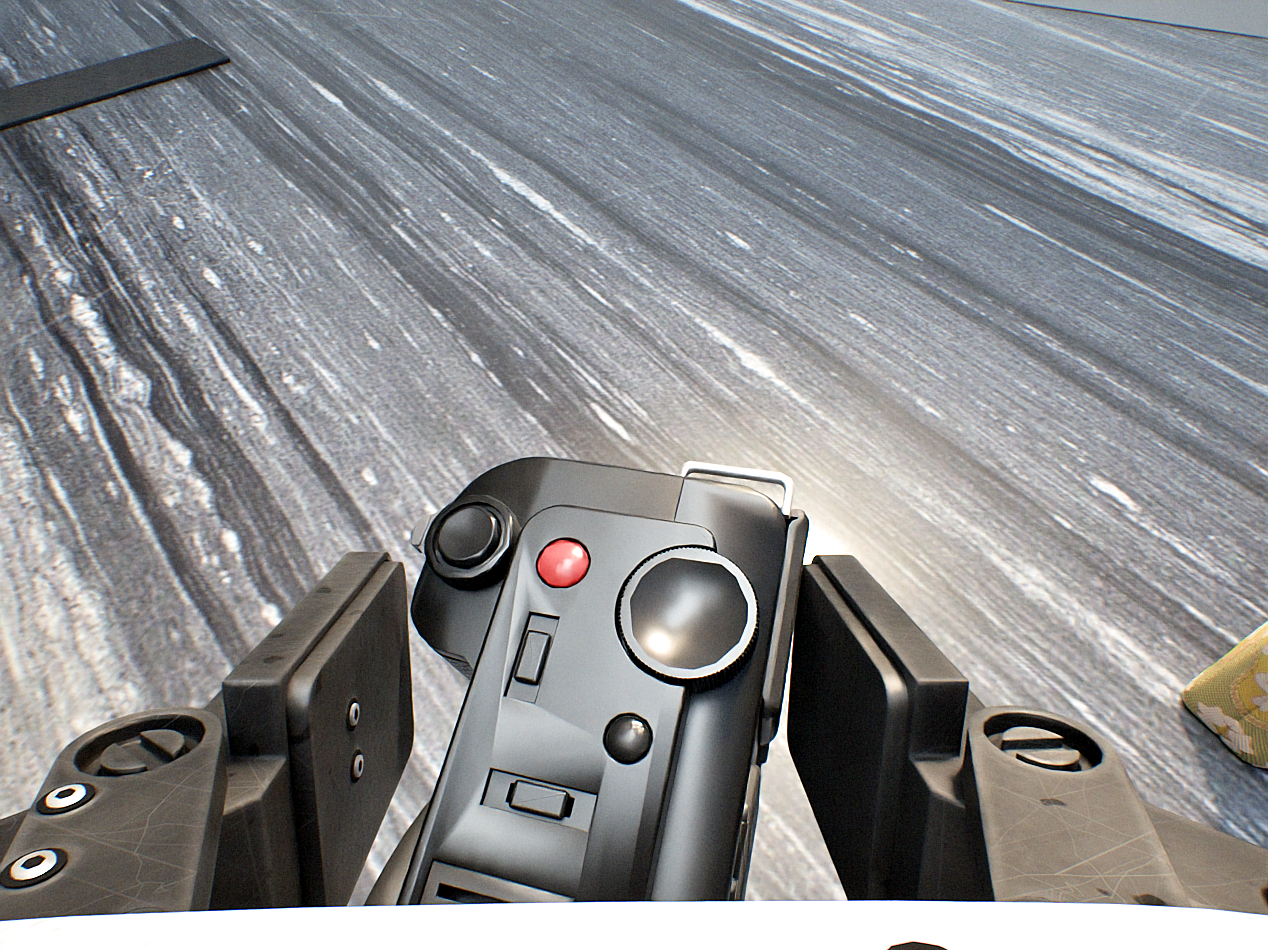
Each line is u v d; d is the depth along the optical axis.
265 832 0.071
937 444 0.306
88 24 0.545
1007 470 0.298
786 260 0.384
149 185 0.415
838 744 0.093
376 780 0.098
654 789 0.087
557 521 0.105
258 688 0.073
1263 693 0.210
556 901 0.084
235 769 0.073
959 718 0.076
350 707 0.087
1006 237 0.400
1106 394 0.326
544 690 0.094
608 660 0.095
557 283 0.368
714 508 0.109
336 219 0.399
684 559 0.099
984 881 0.056
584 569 0.101
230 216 0.398
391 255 0.380
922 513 0.284
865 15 0.586
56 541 0.269
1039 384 0.330
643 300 0.361
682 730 0.094
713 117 0.478
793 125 0.473
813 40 0.555
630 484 0.112
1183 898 0.052
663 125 0.470
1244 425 0.316
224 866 0.068
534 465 0.116
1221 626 0.256
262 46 0.530
